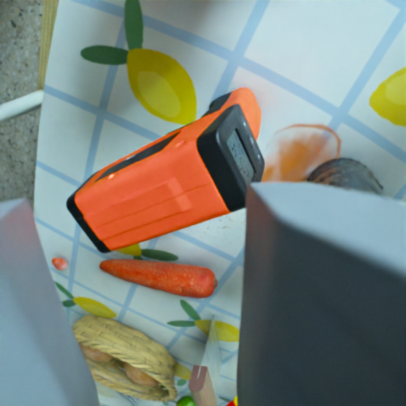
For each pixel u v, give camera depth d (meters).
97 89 0.270
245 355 0.055
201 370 0.342
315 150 0.254
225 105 0.197
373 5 0.179
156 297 0.426
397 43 0.188
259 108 0.234
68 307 0.516
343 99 0.224
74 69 0.262
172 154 0.135
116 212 0.154
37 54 1.027
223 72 0.237
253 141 0.162
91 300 0.478
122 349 0.446
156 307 0.441
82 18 0.233
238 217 0.314
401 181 0.248
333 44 0.203
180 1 0.211
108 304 0.471
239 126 0.150
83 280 0.450
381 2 0.177
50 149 0.322
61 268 0.421
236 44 0.222
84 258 0.417
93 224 0.161
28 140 1.274
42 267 0.053
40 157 0.332
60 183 0.347
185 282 0.337
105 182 0.150
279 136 0.256
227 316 0.414
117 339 0.457
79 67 0.260
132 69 0.252
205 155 0.131
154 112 0.271
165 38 0.231
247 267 0.055
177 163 0.135
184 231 0.342
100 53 0.249
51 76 0.271
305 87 0.227
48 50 0.564
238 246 0.336
